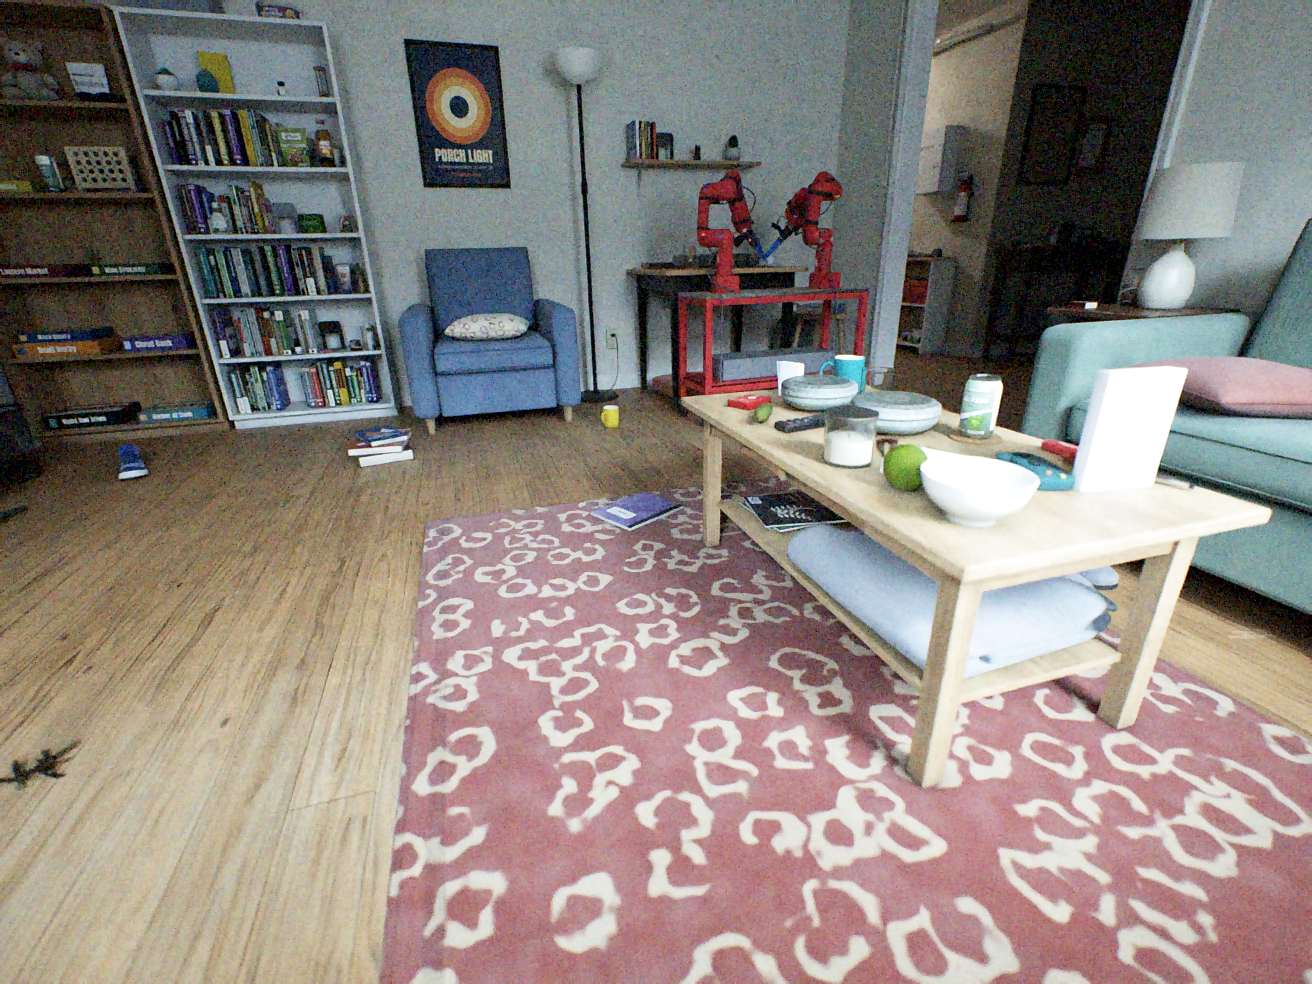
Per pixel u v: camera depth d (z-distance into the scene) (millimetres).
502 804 951
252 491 2305
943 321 4916
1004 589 1166
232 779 1014
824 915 781
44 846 904
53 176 2620
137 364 3150
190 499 2240
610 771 1007
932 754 936
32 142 2747
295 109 2920
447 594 1553
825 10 3546
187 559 1781
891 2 3258
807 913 784
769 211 3861
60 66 2688
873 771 996
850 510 965
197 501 2220
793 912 785
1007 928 761
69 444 2982
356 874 852
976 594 838
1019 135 4257
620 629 1390
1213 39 1951
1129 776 975
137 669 1298
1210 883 809
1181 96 2039
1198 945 738
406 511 2087
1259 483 1253
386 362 3244
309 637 1395
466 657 1305
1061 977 709
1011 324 4521
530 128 3320
